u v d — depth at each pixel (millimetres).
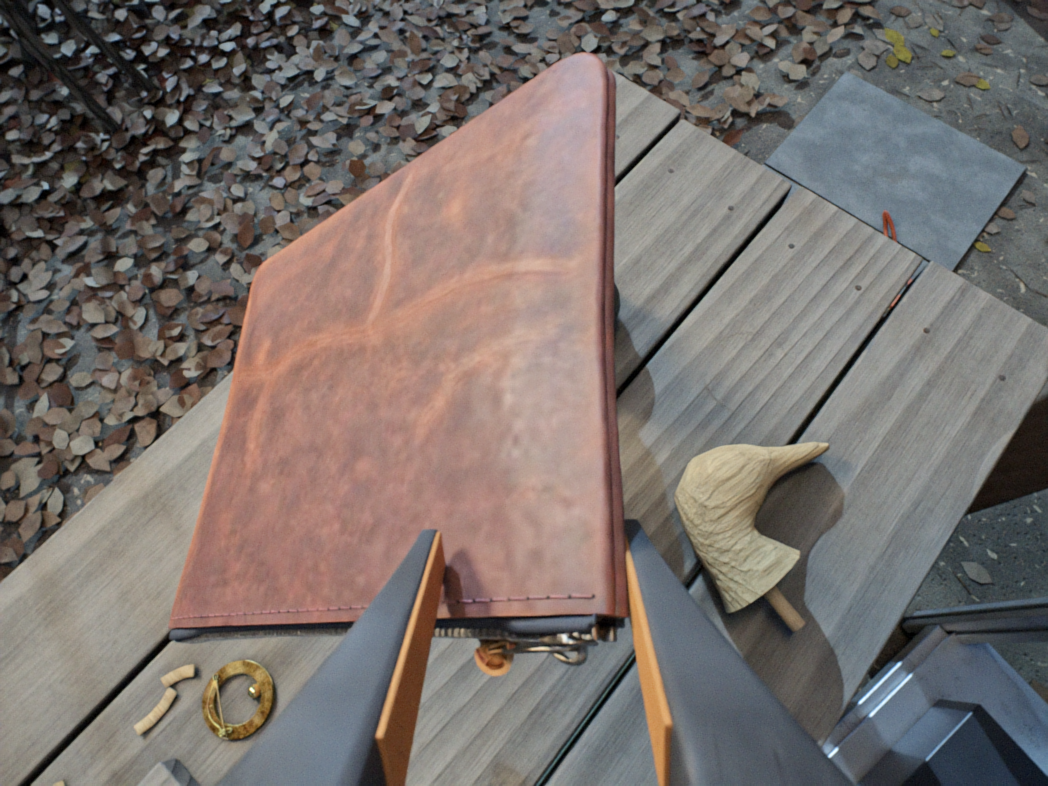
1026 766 859
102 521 450
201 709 405
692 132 566
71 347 1635
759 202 537
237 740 398
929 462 453
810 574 427
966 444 457
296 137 1891
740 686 107
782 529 438
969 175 1511
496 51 1929
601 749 392
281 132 1914
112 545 444
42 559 441
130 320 1625
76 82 1726
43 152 1874
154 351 1542
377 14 2131
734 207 536
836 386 487
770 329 493
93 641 421
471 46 1961
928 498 443
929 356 482
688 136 564
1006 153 1543
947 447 456
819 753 94
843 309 498
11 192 1825
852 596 421
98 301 1672
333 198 1697
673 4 1869
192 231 1769
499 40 1923
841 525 438
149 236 1729
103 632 423
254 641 419
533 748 393
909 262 513
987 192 1492
